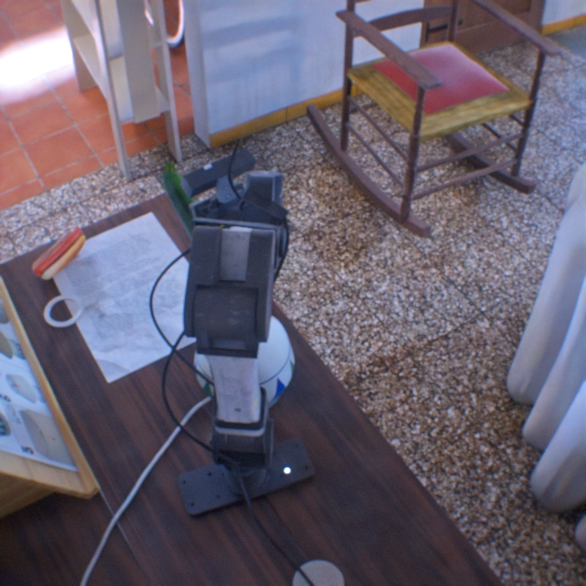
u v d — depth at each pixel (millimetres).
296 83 2949
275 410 1171
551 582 1776
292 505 1062
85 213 2700
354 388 2195
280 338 1107
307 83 2982
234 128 2923
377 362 2257
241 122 2932
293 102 3013
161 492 1075
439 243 2588
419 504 1061
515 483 1976
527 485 1971
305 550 1015
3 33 3682
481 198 2747
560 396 1841
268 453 1007
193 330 800
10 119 3124
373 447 1126
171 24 3647
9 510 1036
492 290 2445
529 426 2021
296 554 1011
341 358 2267
